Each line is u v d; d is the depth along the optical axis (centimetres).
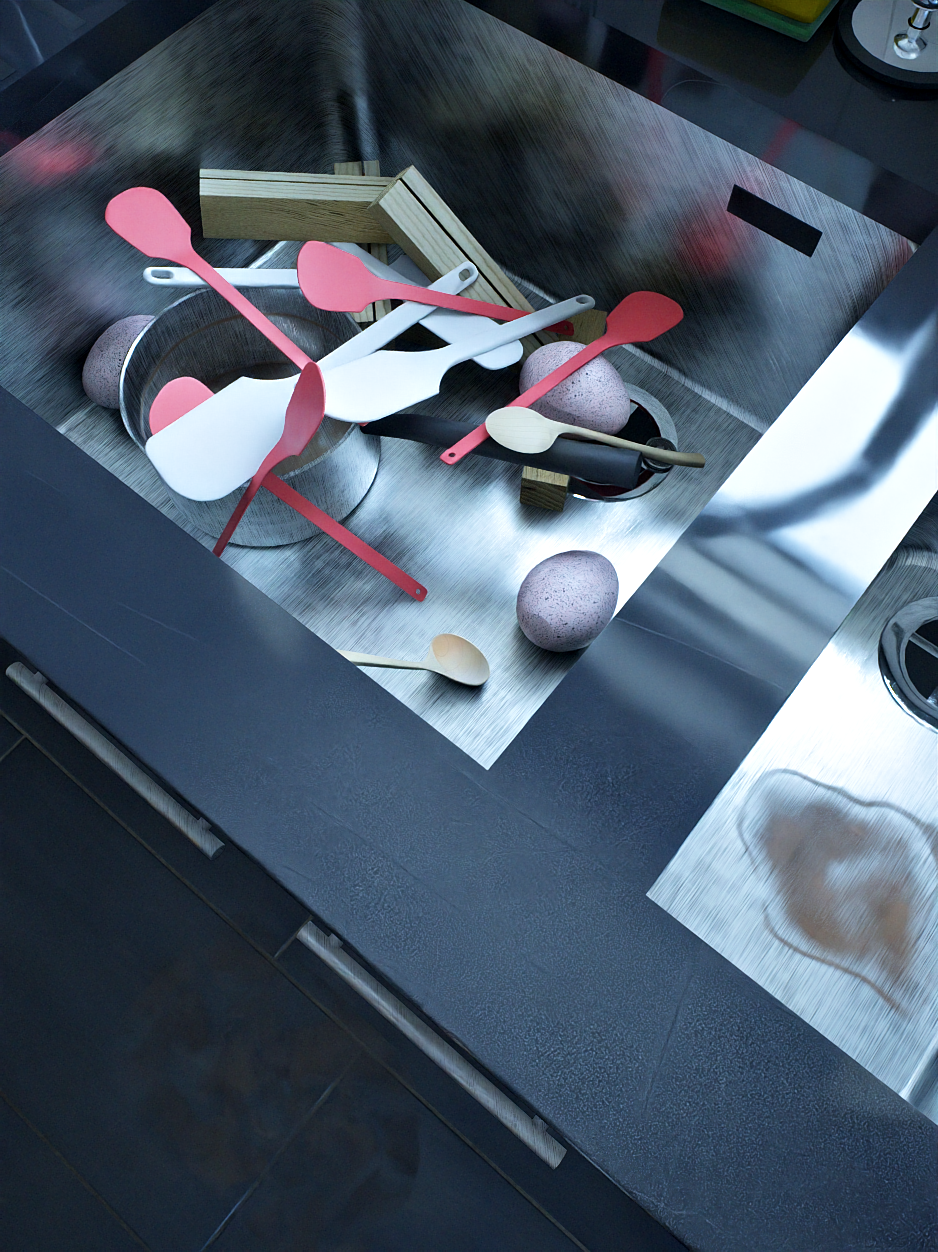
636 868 35.1
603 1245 107.1
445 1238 107.4
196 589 39.6
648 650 38.5
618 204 63.0
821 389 43.6
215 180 63.4
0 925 120.7
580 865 35.1
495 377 70.8
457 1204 108.7
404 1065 114.4
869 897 49.1
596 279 69.5
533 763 36.6
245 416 55.2
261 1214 108.3
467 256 64.3
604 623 58.7
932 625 55.2
